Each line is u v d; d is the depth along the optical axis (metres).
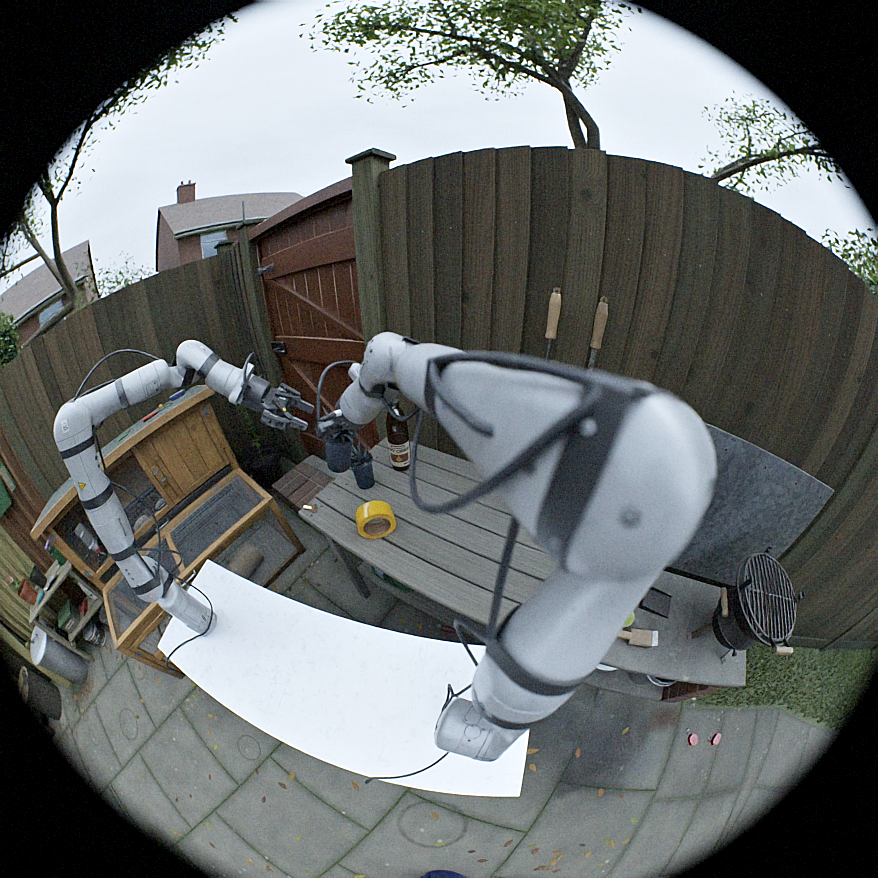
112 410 0.276
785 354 0.296
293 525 1.659
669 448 0.068
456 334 0.823
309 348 1.284
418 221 0.649
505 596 0.637
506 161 0.435
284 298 1.200
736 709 0.409
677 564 0.790
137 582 0.315
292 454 2.073
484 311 0.735
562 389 0.104
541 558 0.719
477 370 0.165
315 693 0.460
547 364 0.102
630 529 0.076
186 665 0.408
